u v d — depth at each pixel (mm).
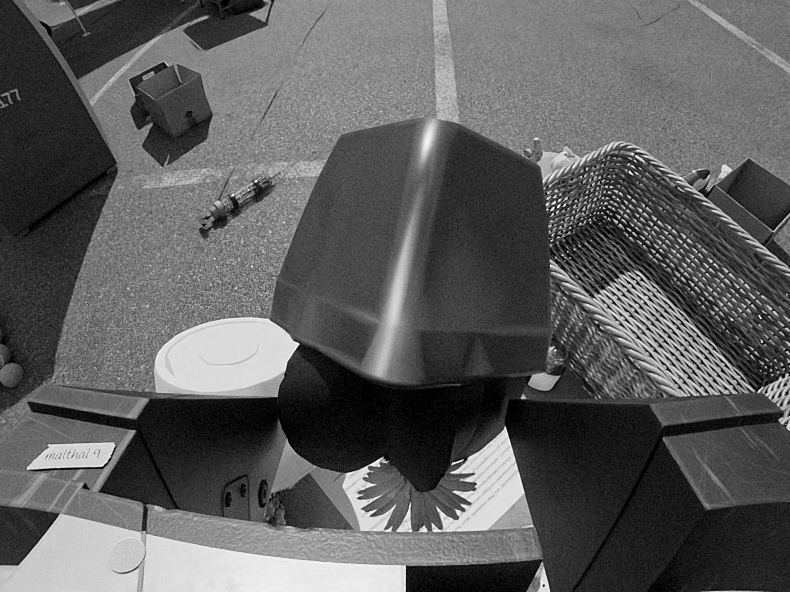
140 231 1687
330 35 2701
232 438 92
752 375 408
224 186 1798
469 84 2157
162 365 272
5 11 1246
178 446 67
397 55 2416
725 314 437
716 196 1313
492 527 361
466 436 124
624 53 2426
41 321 1449
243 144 1974
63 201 1908
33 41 1336
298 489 393
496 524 362
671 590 50
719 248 414
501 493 379
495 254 122
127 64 2982
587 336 377
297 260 145
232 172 1851
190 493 69
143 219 1730
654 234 496
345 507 381
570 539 80
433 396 117
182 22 3456
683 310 469
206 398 81
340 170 139
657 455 54
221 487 83
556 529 89
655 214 480
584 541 73
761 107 2051
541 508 101
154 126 2210
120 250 1633
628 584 55
